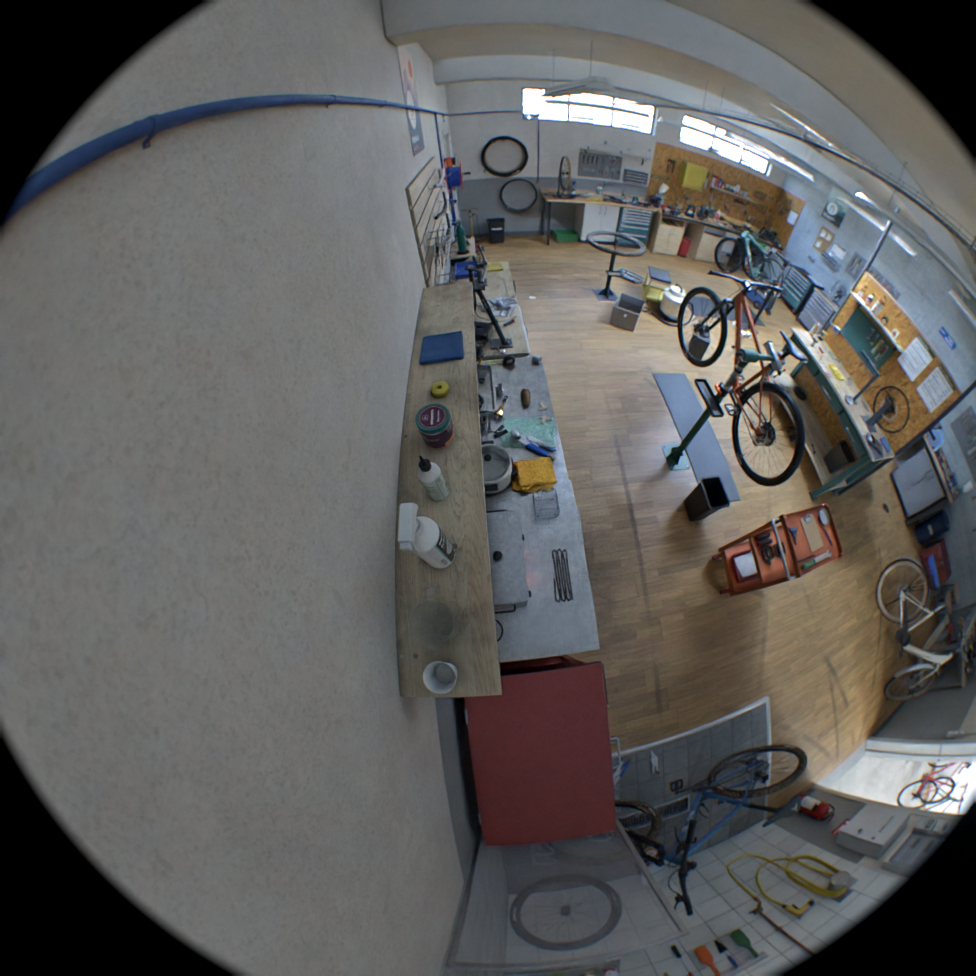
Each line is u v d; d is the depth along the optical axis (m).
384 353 0.797
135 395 0.131
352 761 0.341
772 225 3.659
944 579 1.227
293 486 0.379
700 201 3.753
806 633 1.738
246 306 0.263
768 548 1.624
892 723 0.883
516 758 0.920
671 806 1.345
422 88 0.961
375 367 0.728
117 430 0.115
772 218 3.561
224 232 0.190
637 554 2.183
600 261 4.158
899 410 1.356
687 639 1.874
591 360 3.069
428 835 0.459
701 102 1.263
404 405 0.978
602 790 0.828
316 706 0.316
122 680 0.078
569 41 0.705
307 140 0.267
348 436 0.569
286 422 0.369
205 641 0.180
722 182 3.223
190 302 0.175
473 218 4.317
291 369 0.377
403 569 0.746
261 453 0.313
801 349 2.138
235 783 0.132
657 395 2.851
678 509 2.324
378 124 0.529
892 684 1.194
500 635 1.176
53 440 0.054
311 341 0.428
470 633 0.676
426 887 0.308
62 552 0.058
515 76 1.315
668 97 1.327
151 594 0.135
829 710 1.345
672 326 3.378
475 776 0.884
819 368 1.946
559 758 0.913
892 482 2.286
